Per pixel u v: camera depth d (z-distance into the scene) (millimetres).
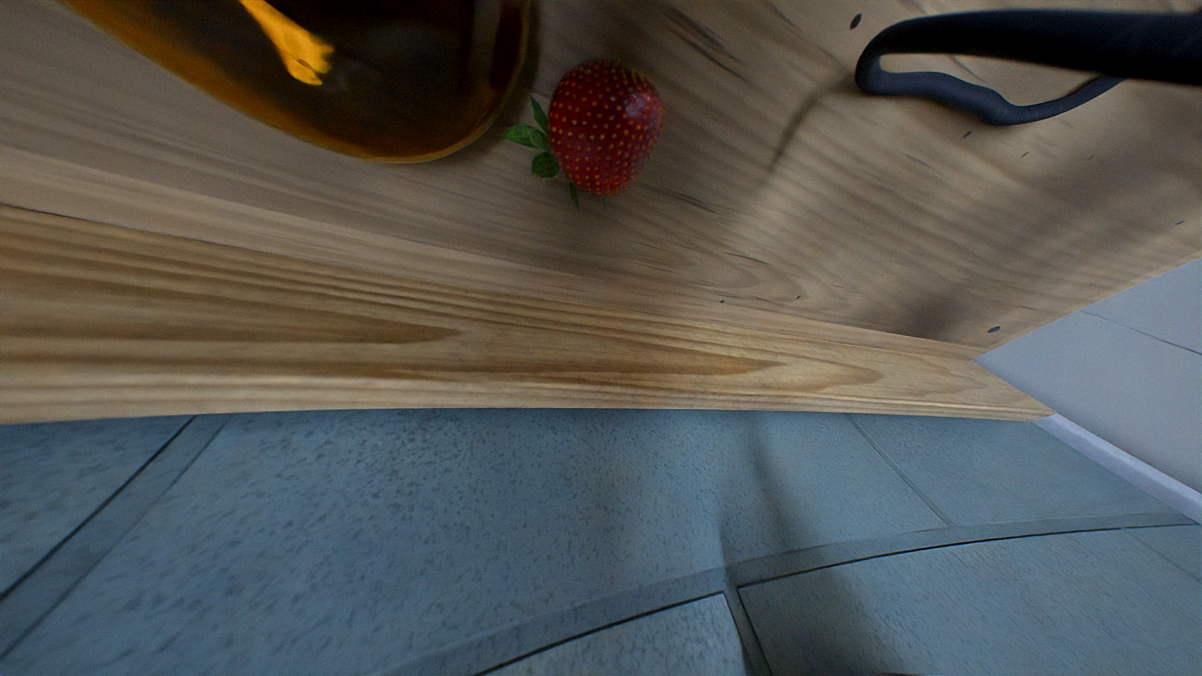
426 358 132
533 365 150
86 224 128
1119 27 75
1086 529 287
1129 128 207
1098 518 306
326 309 133
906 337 335
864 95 154
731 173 164
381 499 123
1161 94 196
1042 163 210
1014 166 206
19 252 116
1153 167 233
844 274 242
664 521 155
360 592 106
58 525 103
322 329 126
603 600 125
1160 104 201
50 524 103
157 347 106
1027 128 190
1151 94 195
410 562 114
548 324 175
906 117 167
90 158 120
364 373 118
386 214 142
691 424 209
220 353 109
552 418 174
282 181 129
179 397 106
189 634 95
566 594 122
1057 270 298
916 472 262
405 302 150
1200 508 359
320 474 123
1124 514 326
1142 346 415
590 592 125
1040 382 460
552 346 164
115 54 106
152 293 117
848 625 156
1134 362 417
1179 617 249
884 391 267
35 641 92
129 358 102
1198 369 395
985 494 274
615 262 186
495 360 144
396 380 121
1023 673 176
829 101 152
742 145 155
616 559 136
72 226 126
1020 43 84
